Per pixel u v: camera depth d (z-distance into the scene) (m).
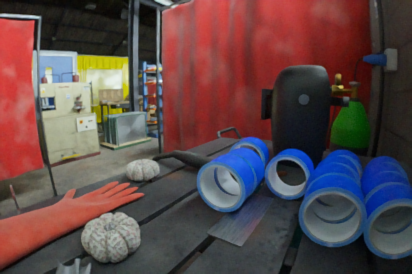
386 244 0.208
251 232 0.288
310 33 1.170
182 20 1.669
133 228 0.245
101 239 0.213
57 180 2.272
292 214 0.333
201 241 0.273
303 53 1.220
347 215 0.273
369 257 0.582
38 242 0.206
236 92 1.525
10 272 0.156
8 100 1.367
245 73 1.467
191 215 0.340
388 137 0.914
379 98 0.974
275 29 1.248
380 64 0.848
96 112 7.123
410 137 0.615
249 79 1.447
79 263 0.188
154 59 16.887
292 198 0.379
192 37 1.623
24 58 1.419
